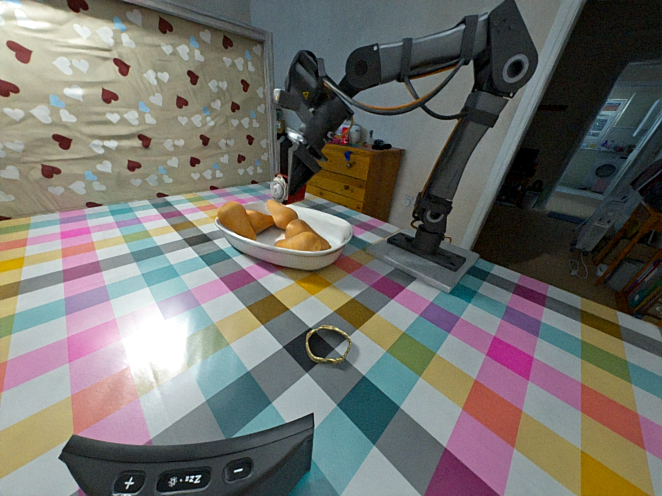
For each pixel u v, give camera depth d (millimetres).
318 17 2004
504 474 232
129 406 261
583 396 307
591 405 298
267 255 498
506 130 1376
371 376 312
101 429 241
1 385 270
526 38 350
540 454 248
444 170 473
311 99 438
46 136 615
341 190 1832
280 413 266
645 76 4080
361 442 247
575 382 324
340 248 496
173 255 532
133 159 760
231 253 556
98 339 332
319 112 445
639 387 324
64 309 374
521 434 264
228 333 357
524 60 363
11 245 521
